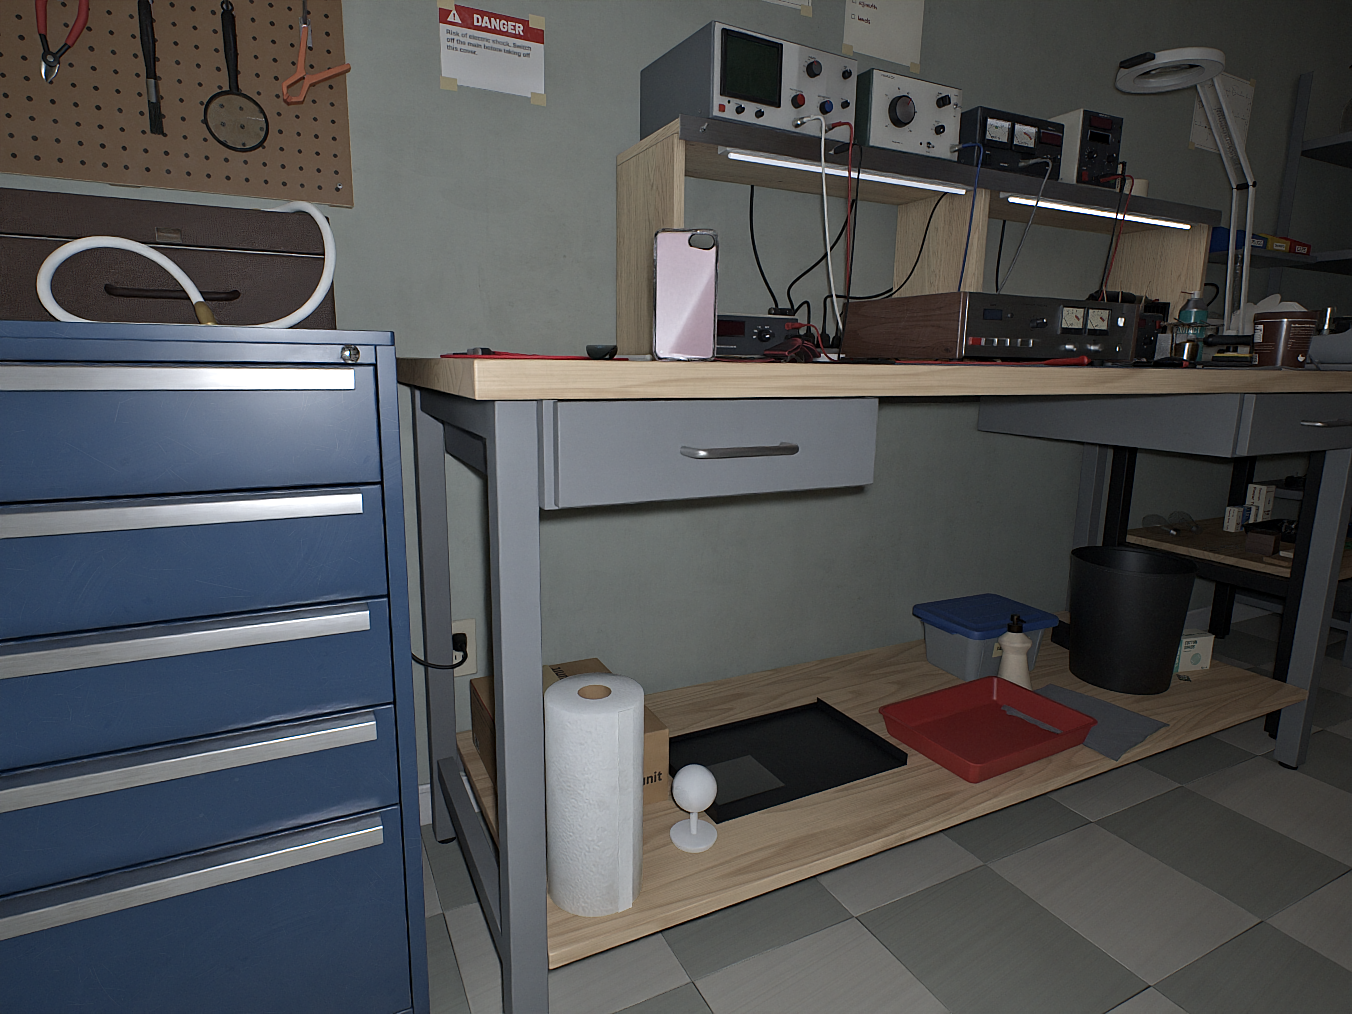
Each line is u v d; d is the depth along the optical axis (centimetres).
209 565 83.6
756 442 86.5
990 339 113.5
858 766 133.4
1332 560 163.0
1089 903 129.1
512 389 71.9
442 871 134.7
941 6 170.9
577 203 141.5
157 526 77.9
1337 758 178.8
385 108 124.6
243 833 89.9
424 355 133.8
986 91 181.0
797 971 113.7
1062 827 150.3
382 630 93.2
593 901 96.0
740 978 112.3
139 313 84.2
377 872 98.2
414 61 125.3
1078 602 170.1
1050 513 218.0
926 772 132.1
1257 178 235.4
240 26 112.3
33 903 79.9
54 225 79.8
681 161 119.3
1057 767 134.4
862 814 119.5
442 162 129.8
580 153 140.1
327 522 88.3
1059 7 186.8
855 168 133.4
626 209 136.3
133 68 107.6
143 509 77.1
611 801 94.0
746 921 123.8
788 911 126.2
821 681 169.2
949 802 123.1
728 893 101.5
